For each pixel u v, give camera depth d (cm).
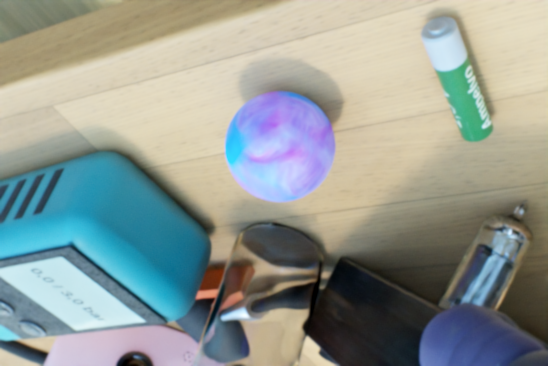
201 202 35.8
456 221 32.1
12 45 35.2
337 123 29.4
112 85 31.0
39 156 36.2
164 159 33.9
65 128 34.0
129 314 35.0
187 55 28.7
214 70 28.9
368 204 32.7
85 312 36.0
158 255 33.9
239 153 27.1
